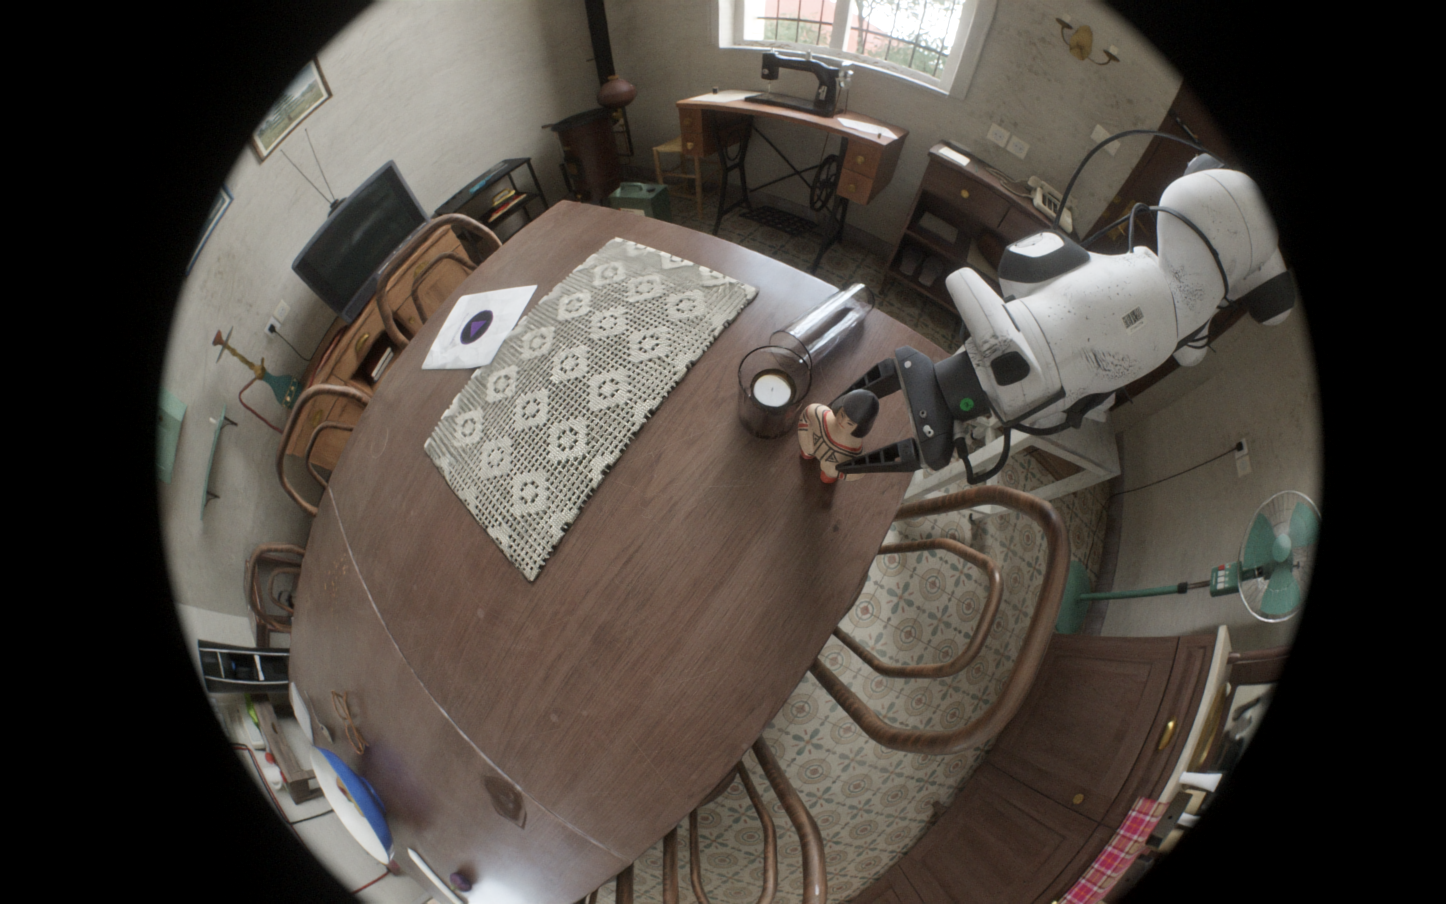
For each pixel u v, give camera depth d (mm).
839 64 693
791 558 330
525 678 274
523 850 166
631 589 316
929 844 500
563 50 721
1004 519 1097
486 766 220
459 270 1054
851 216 1439
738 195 1669
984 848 321
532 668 280
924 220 1066
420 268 842
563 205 554
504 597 304
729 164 1489
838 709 884
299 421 532
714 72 930
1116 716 306
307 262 313
